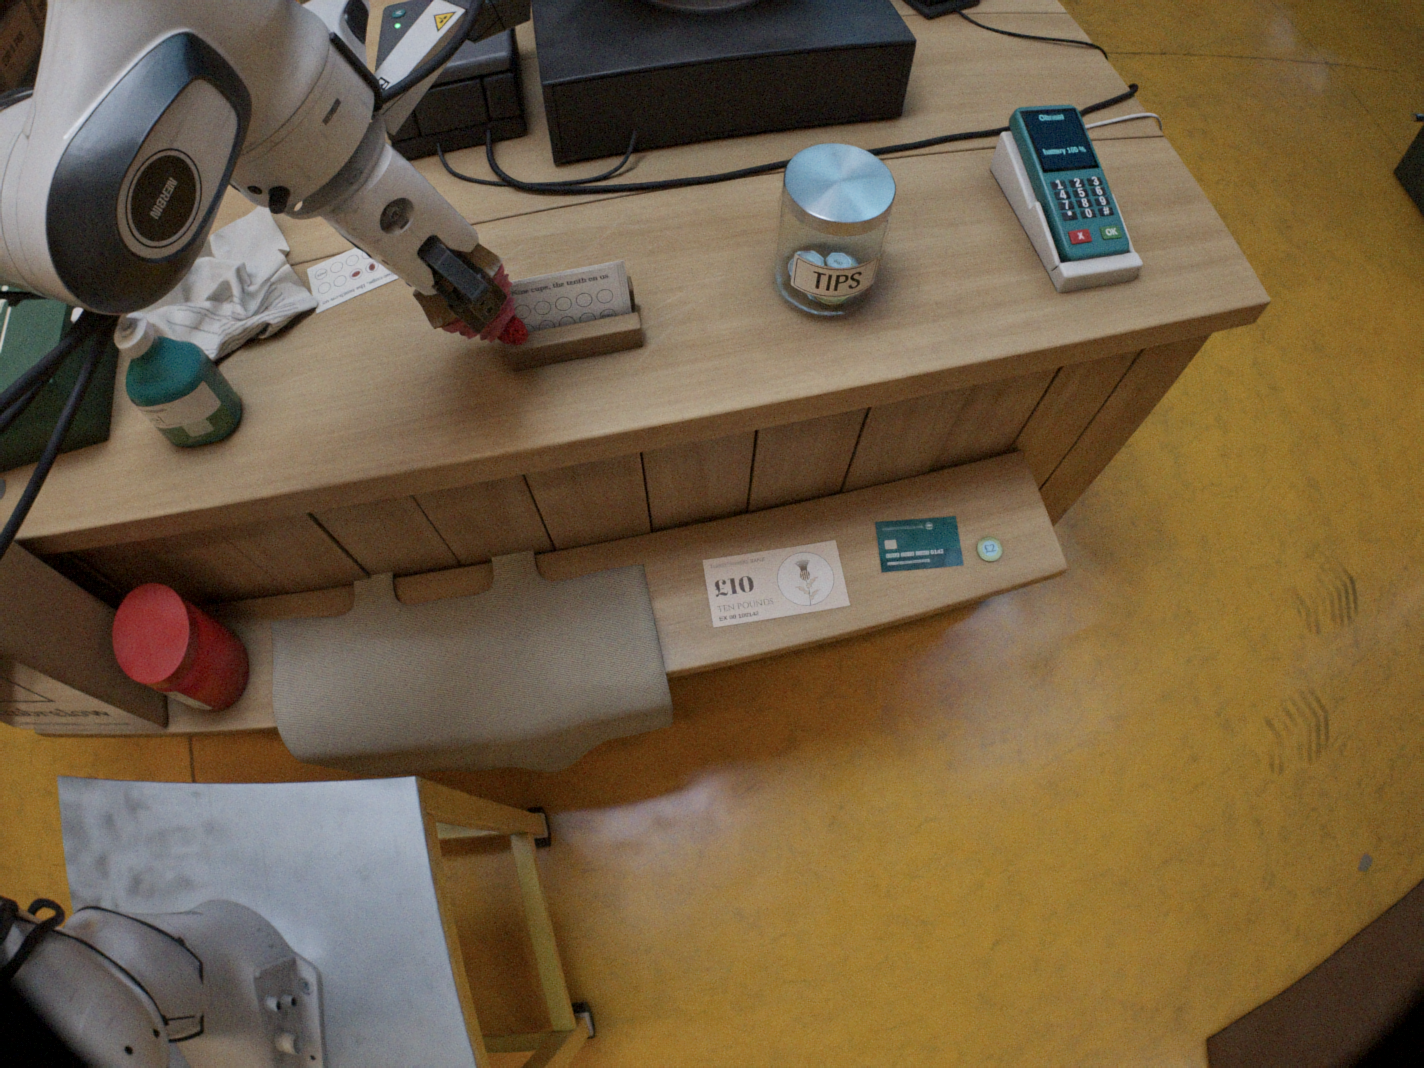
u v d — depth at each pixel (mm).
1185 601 1456
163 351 522
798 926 1165
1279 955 1046
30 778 1146
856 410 730
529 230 713
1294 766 1258
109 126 232
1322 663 1367
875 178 594
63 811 577
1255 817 1213
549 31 706
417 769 876
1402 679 1326
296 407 618
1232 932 1092
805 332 663
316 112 341
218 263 661
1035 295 689
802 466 801
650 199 732
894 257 705
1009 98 825
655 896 1190
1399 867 1093
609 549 835
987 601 1467
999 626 1441
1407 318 1858
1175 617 1440
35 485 274
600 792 1282
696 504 824
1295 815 1203
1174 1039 986
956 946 1137
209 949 449
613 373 640
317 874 594
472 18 405
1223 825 1213
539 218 720
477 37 423
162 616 641
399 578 810
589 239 708
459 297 481
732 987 1106
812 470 814
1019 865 1210
